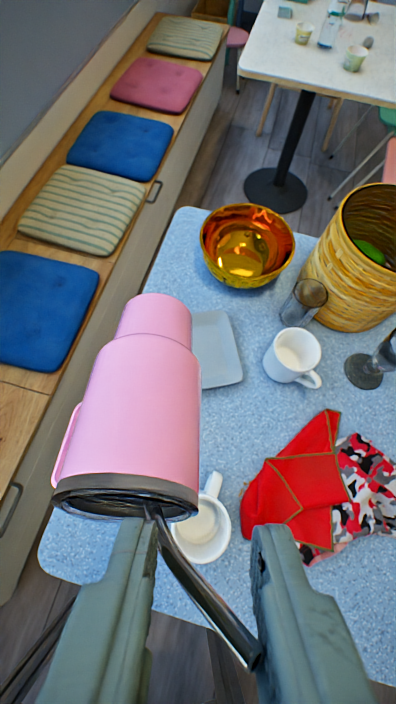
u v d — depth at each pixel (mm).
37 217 1033
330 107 2206
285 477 503
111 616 61
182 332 181
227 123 2083
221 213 633
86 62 1287
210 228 642
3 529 710
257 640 74
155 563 96
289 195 1790
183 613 429
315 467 512
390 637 428
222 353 586
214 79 1770
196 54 1540
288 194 1791
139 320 176
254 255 685
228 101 2190
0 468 756
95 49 1321
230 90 2248
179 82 1400
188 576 90
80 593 67
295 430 540
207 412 546
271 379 576
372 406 564
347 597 445
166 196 1459
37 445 860
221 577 448
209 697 926
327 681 52
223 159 1930
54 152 1231
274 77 1014
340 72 1036
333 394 570
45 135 1172
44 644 713
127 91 1356
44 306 896
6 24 865
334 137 2079
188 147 1613
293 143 1526
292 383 575
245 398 559
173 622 997
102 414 130
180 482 120
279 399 562
